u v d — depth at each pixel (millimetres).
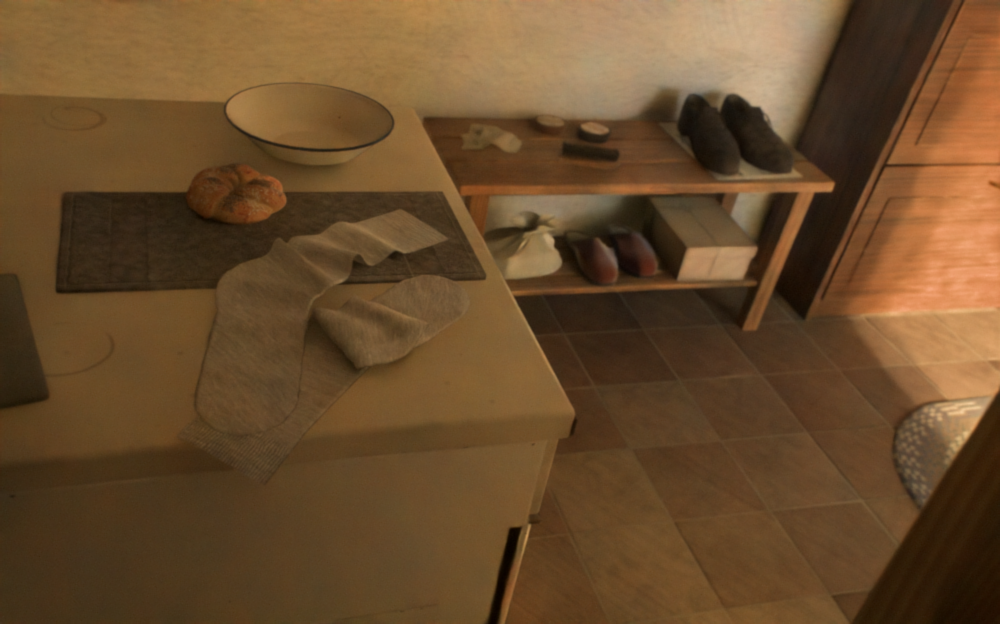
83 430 673
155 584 757
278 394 723
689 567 1746
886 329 2518
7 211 883
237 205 904
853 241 2353
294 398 723
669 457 1982
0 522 674
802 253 2487
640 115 2324
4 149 973
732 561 1774
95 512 692
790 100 2419
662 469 1949
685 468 1962
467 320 846
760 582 1744
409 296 860
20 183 925
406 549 816
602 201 2456
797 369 2311
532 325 2302
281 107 1095
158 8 1876
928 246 2430
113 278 816
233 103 1045
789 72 2365
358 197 992
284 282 841
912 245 2412
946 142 2226
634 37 2189
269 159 1040
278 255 866
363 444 720
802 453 2056
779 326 2456
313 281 847
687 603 1679
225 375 732
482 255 941
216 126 1085
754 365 2299
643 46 2209
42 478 656
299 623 839
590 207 2458
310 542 776
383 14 1998
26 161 960
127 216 898
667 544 1784
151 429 682
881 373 2348
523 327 850
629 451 1980
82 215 889
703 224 2327
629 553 1752
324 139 1086
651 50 2221
